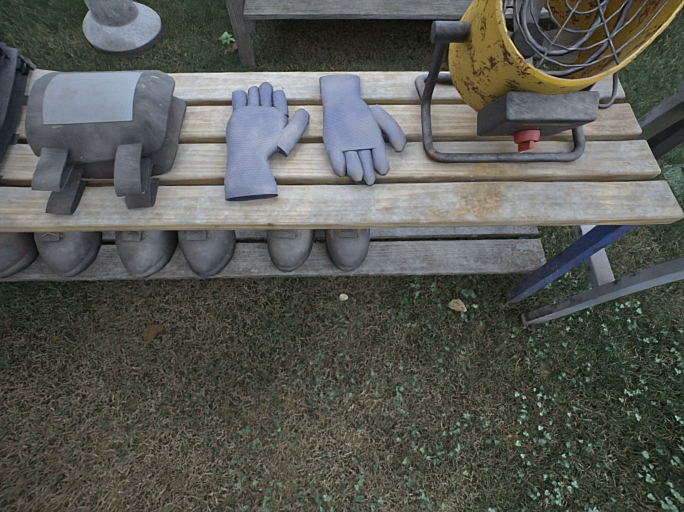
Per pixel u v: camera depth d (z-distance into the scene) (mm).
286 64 1293
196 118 607
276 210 537
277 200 544
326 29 1382
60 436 817
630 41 405
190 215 532
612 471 791
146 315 925
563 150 590
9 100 598
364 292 964
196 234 762
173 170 564
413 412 837
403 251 856
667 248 1010
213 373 864
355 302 947
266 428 827
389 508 763
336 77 626
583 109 449
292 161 574
